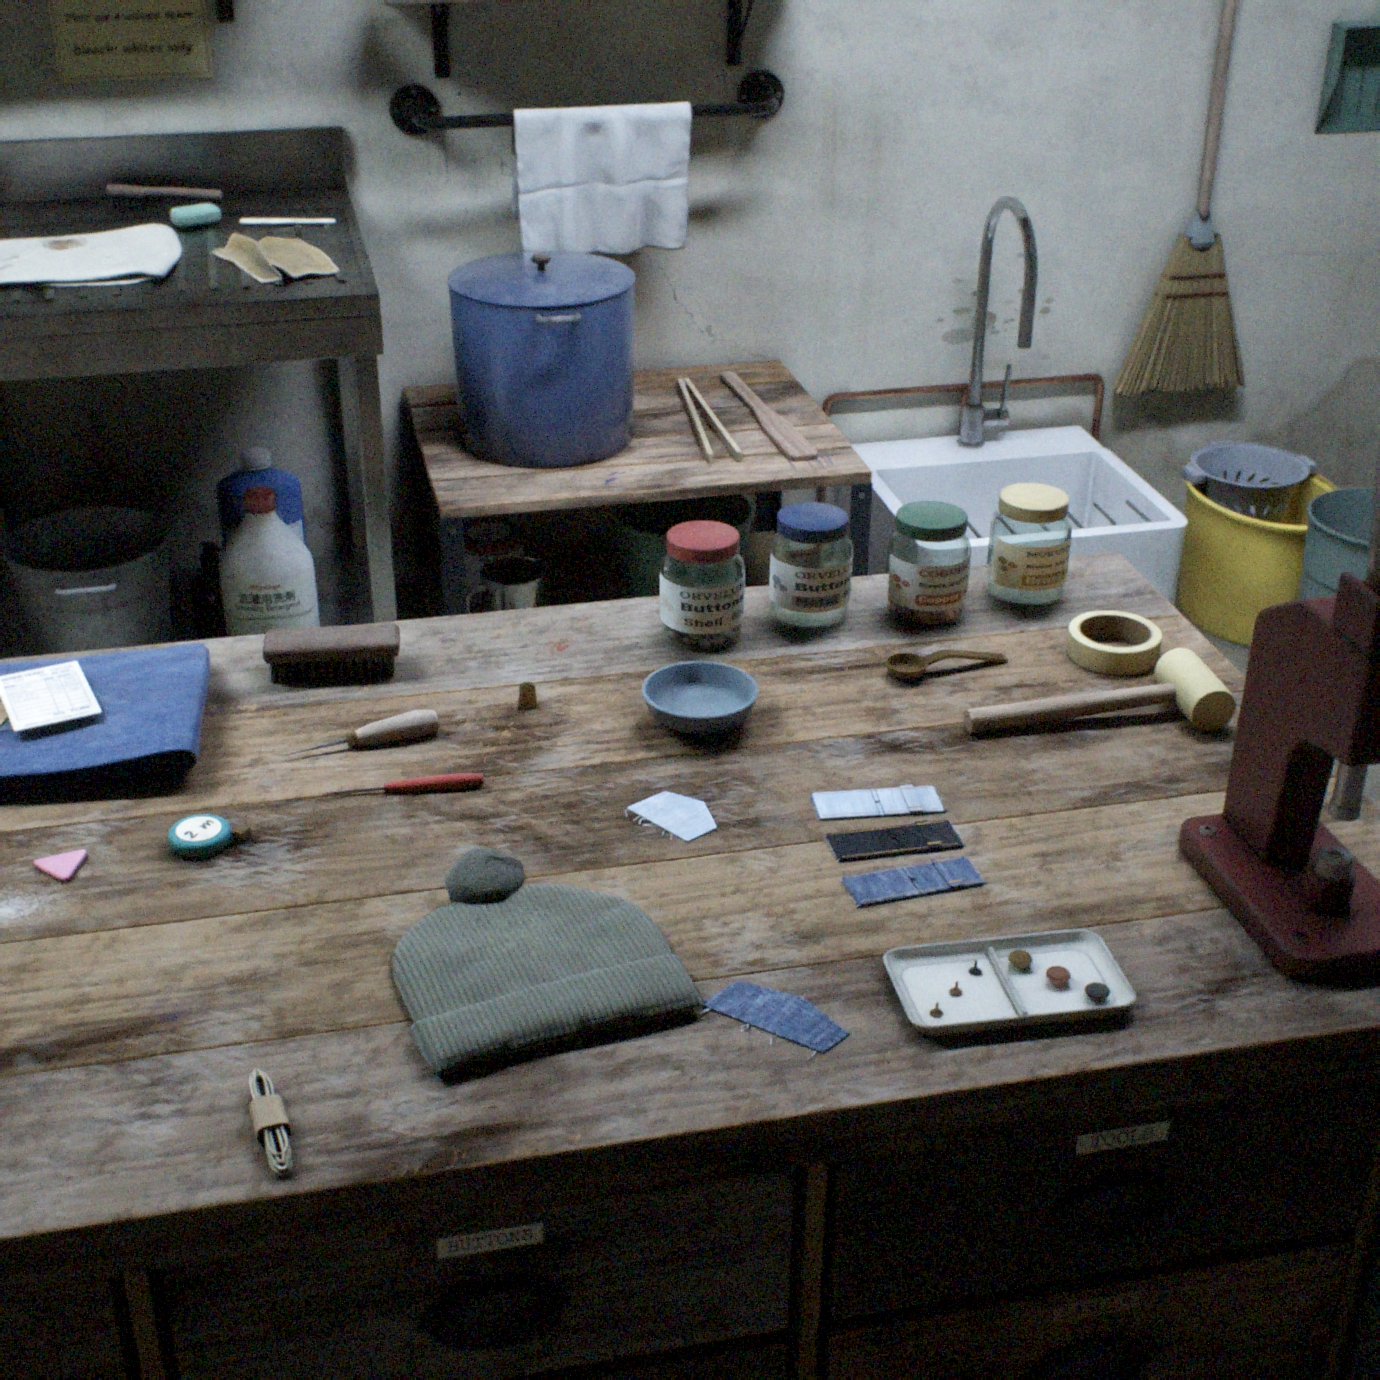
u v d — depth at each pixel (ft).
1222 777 5.140
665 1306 4.322
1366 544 10.443
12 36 9.836
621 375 10.085
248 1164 3.819
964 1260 4.475
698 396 10.894
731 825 4.917
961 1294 4.530
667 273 11.242
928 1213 4.372
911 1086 4.037
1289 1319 4.858
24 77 9.941
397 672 5.628
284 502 10.537
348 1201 3.791
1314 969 4.329
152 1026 4.194
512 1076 4.057
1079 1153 4.388
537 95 10.581
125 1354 4.068
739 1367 4.475
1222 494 11.899
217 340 8.775
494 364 9.848
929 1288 4.494
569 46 10.494
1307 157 11.823
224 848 4.795
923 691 5.548
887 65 10.947
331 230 9.789
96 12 9.861
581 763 5.182
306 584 10.042
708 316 11.428
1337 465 12.968
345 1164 3.821
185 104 10.185
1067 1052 4.137
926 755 5.231
